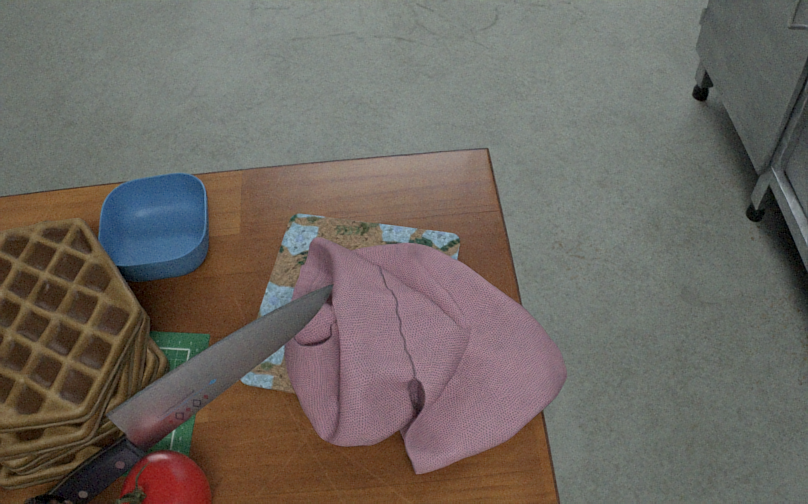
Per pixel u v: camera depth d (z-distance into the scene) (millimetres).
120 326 530
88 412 494
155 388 519
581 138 1820
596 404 1414
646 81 1940
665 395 1418
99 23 2166
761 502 1273
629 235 1646
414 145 1816
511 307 638
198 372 527
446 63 1989
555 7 2131
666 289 1561
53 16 2210
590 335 1503
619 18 2101
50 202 733
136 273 640
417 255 664
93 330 522
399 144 1819
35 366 509
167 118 1899
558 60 1990
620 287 1567
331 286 539
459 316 615
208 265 683
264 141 1838
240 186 737
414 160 751
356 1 2163
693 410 1396
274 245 694
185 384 526
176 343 632
